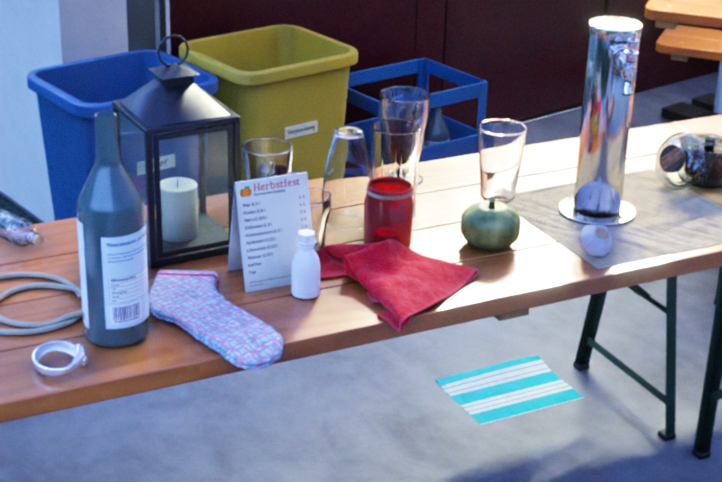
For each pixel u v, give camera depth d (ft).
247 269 6.196
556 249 6.728
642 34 16.868
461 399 10.313
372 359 10.842
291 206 6.235
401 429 9.917
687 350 11.106
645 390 10.508
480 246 6.634
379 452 9.636
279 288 6.259
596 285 6.471
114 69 11.932
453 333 11.271
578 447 9.757
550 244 6.795
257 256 6.206
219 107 6.335
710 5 11.178
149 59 12.078
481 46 15.218
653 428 10.012
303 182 6.240
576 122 16.110
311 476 9.344
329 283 6.320
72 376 5.491
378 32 14.162
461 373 10.600
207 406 10.133
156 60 12.058
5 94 13.109
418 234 6.848
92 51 12.123
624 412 10.207
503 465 9.526
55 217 11.843
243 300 6.140
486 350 11.023
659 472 9.491
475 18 15.012
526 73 15.829
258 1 13.080
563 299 6.410
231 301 6.128
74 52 12.013
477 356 10.930
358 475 9.370
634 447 9.774
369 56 14.197
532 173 7.645
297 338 5.832
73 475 9.272
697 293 12.062
